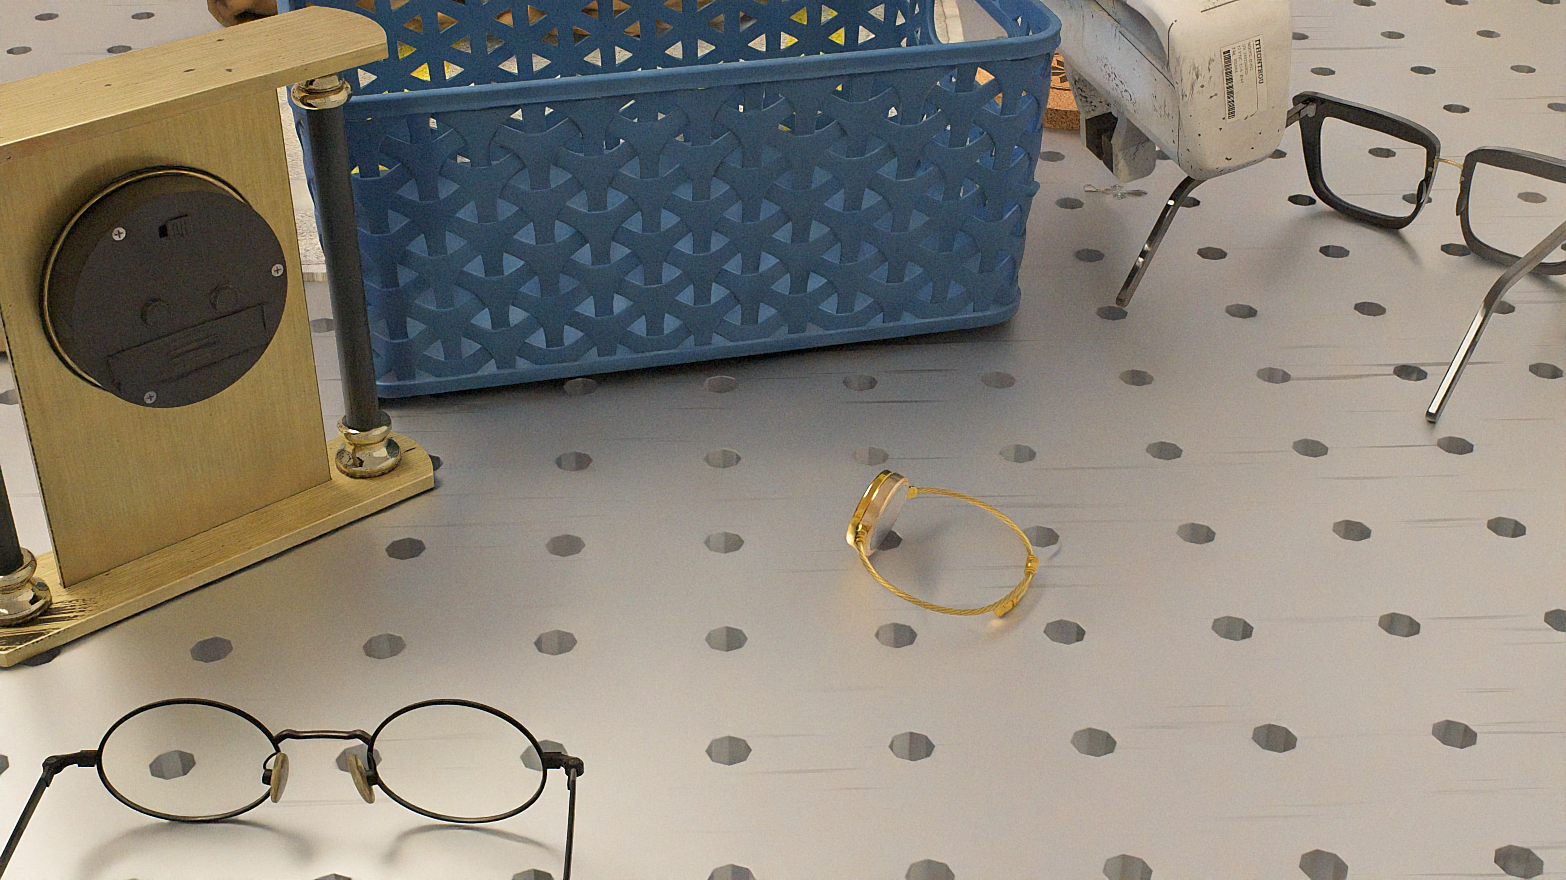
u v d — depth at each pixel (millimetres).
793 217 701
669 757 543
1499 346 745
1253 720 557
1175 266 802
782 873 505
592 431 691
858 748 547
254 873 505
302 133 654
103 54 1006
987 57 685
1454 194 863
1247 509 649
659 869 506
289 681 572
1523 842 515
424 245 793
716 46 866
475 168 661
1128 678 573
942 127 697
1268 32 719
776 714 559
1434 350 742
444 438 687
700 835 517
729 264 779
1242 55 718
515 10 837
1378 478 666
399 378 699
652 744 548
